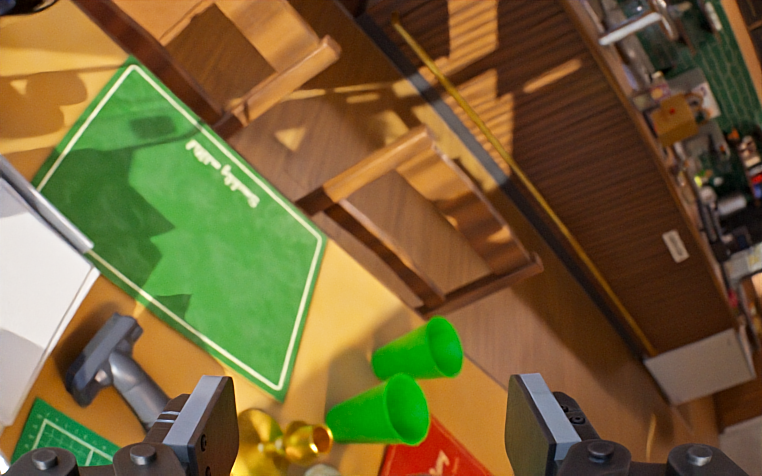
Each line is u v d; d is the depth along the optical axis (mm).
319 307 792
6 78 533
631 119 3000
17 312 420
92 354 470
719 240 3839
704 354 4575
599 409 3610
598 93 2976
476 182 3329
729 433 7095
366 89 2746
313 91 2395
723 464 92
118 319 509
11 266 430
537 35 2797
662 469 102
